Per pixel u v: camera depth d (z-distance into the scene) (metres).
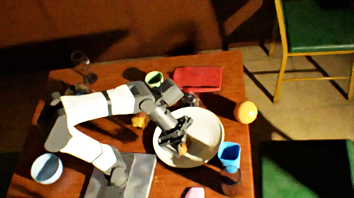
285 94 2.170
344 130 1.925
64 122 0.822
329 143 1.405
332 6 1.926
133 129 1.307
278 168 1.386
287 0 2.173
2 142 2.399
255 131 2.048
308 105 2.083
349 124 1.941
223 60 1.438
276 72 2.297
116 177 1.077
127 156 1.211
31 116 2.502
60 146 0.866
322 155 1.379
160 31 2.443
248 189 1.068
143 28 2.429
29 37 2.542
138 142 1.265
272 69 2.321
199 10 2.282
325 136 1.928
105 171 1.043
